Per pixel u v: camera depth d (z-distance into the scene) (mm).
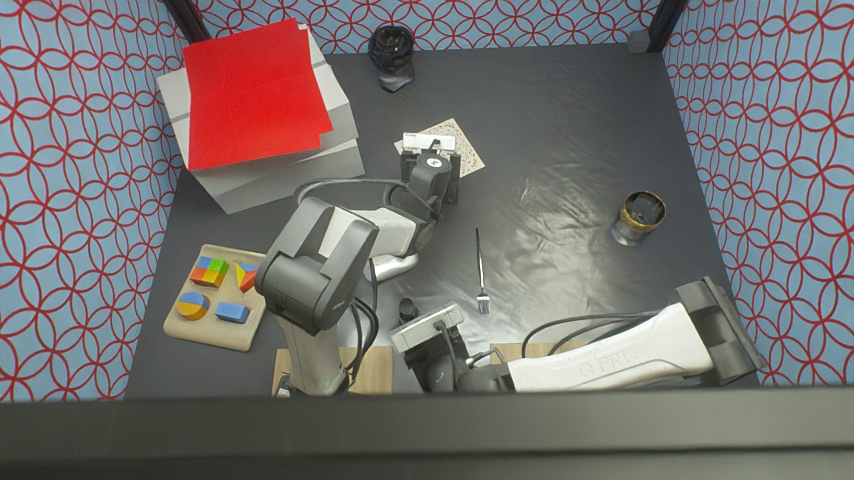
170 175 1021
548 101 1106
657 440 112
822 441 110
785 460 117
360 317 902
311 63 908
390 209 708
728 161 900
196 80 896
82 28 782
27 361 662
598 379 458
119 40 871
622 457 118
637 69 1138
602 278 918
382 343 879
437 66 1164
